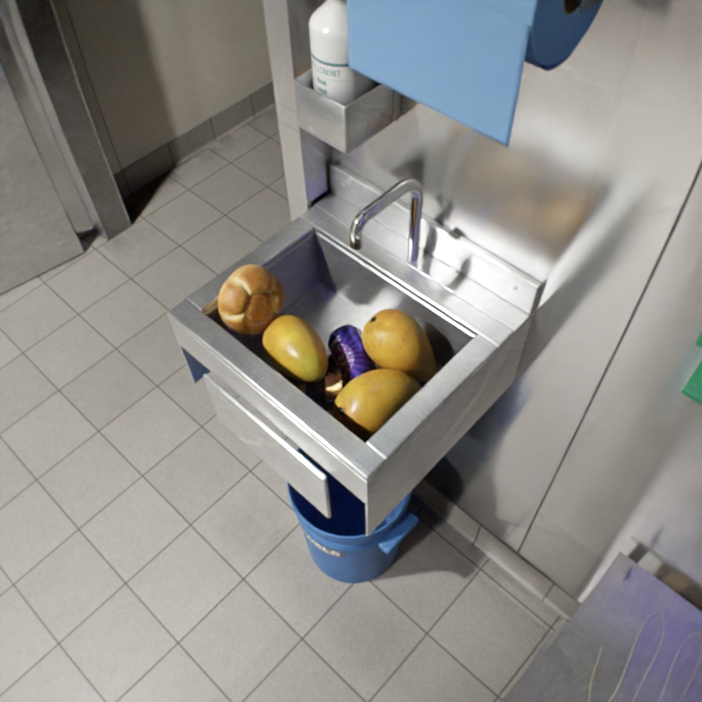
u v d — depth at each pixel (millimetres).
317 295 1187
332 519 1705
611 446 1057
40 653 1534
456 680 1488
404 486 988
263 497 1751
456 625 1556
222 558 1661
